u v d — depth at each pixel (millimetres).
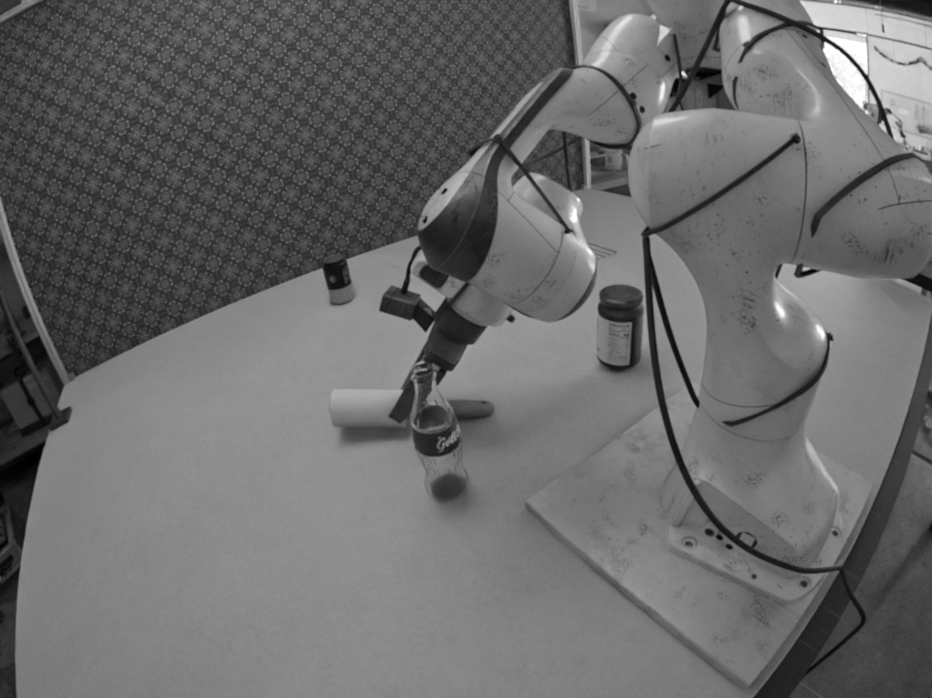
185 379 821
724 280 291
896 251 212
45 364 1721
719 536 384
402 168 1264
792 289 865
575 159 1614
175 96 820
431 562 452
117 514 511
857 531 374
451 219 379
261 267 1141
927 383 541
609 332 663
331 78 1033
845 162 212
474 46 1211
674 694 292
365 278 1134
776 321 289
